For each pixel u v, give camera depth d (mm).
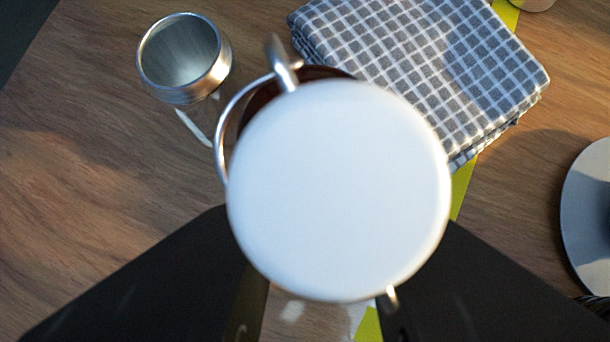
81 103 361
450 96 283
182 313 62
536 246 314
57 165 346
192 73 329
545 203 323
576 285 305
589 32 364
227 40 254
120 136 350
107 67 369
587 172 309
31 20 1255
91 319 60
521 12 370
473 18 289
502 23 283
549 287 66
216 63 242
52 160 347
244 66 363
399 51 286
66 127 355
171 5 384
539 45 361
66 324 58
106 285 70
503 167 332
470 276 71
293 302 311
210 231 91
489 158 335
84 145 350
